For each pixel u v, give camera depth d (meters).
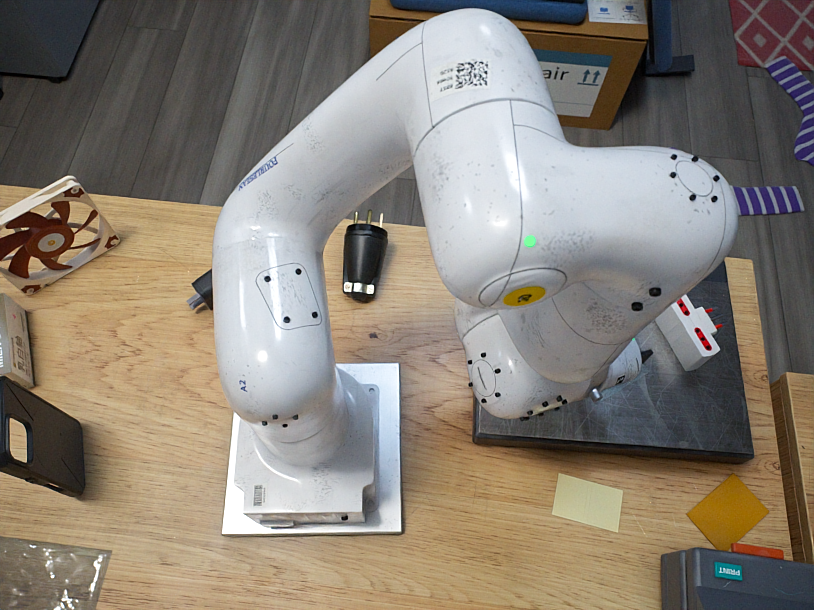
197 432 0.690
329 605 0.621
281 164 0.429
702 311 0.686
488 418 0.663
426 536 0.648
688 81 1.968
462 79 0.324
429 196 0.323
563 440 0.659
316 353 0.430
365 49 2.009
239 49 2.003
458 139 0.314
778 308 1.648
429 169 0.325
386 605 0.621
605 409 0.669
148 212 0.806
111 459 0.677
